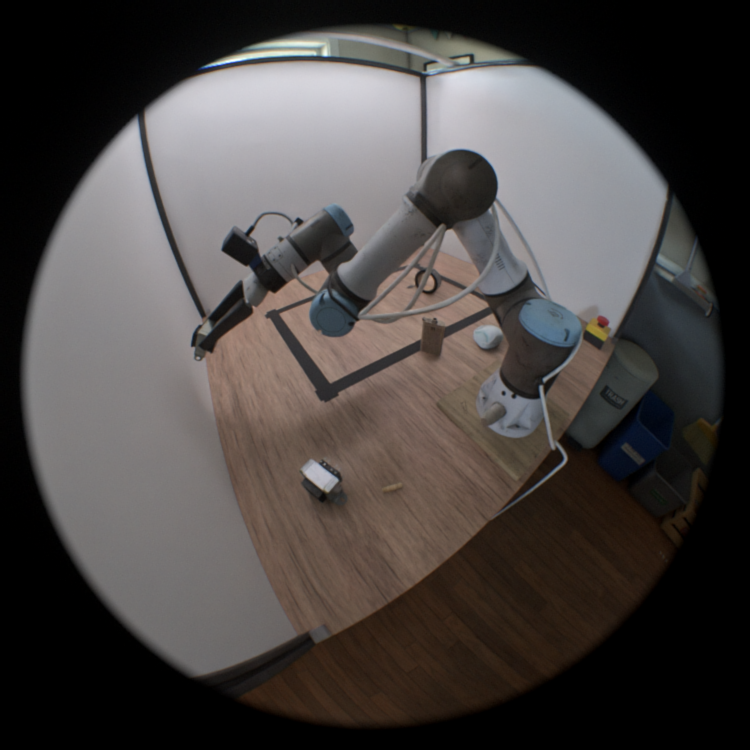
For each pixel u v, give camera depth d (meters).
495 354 0.550
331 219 0.329
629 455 0.821
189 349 0.470
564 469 1.043
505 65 0.325
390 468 0.376
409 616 0.688
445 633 0.623
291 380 0.522
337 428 0.433
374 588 0.253
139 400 0.195
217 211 0.601
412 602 0.728
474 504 0.324
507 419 0.366
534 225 0.653
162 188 0.451
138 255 0.292
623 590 0.523
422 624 0.660
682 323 0.603
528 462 0.346
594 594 0.577
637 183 0.298
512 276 0.331
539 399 0.337
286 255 0.335
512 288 0.337
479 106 0.518
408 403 0.464
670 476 0.757
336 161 0.698
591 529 0.797
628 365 0.749
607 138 0.285
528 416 0.354
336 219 0.330
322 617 0.225
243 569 0.219
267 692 0.416
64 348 0.095
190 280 0.664
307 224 0.331
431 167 0.185
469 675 0.473
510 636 0.563
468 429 0.400
